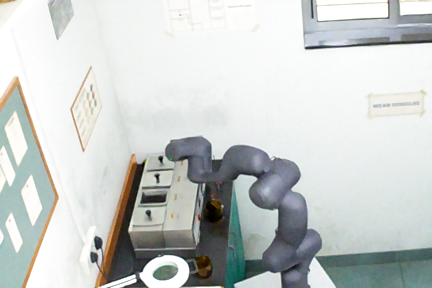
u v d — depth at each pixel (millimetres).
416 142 3223
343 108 3140
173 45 3007
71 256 2418
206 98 3170
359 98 3097
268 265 2374
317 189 3460
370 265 3765
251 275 3849
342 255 3739
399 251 3689
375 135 3219
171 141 2665
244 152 2278
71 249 2425
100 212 2820
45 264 2158
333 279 3723
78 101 2605
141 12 2915
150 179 2999
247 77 3080
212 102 3181
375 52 2938
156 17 2925
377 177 3380
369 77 3022
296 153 3327
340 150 3293
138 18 2935
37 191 2117
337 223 3599
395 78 3011
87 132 2698
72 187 2492
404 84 3026
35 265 2072
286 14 2865
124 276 2772
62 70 2453
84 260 2480
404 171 3342
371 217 3554
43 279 2127
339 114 3162
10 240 1876
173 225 2732
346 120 3180
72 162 2511
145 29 2967
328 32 3020
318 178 3414
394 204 3485
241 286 2759
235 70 3063
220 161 3365
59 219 2328
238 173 2327
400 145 3243
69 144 2490
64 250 2351
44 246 2165
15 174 1952
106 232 2883
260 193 2196
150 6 2893
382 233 3623
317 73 3035
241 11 2874
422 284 3568
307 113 3175
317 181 3427
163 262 2214
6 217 1864
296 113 3180
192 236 2726
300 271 2454
